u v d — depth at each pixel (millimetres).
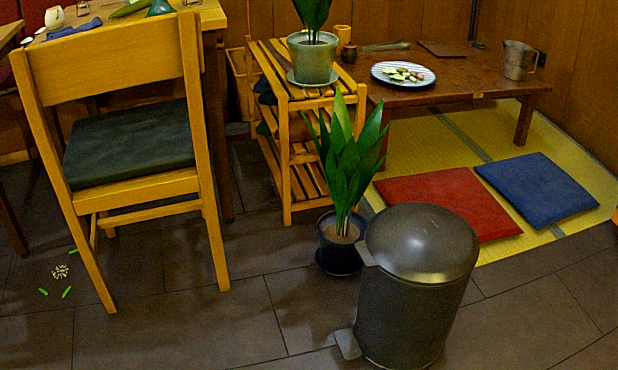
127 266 1332
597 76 1751
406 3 2404
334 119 1153
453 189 1571
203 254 1386
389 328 942
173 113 1194
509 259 1357
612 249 1367
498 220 1438
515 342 1096
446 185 1591
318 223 1298
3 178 1731
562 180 1625
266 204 1590
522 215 1530
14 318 1118
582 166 1807
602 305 1166
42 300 1190
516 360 1048
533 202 1512
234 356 1088
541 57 2107
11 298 1180
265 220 1521
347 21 2380
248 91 1812
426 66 1794
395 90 1579
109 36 762
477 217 1444
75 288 1243
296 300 1244
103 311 1181
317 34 1322
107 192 970
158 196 1016
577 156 1877
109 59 794
